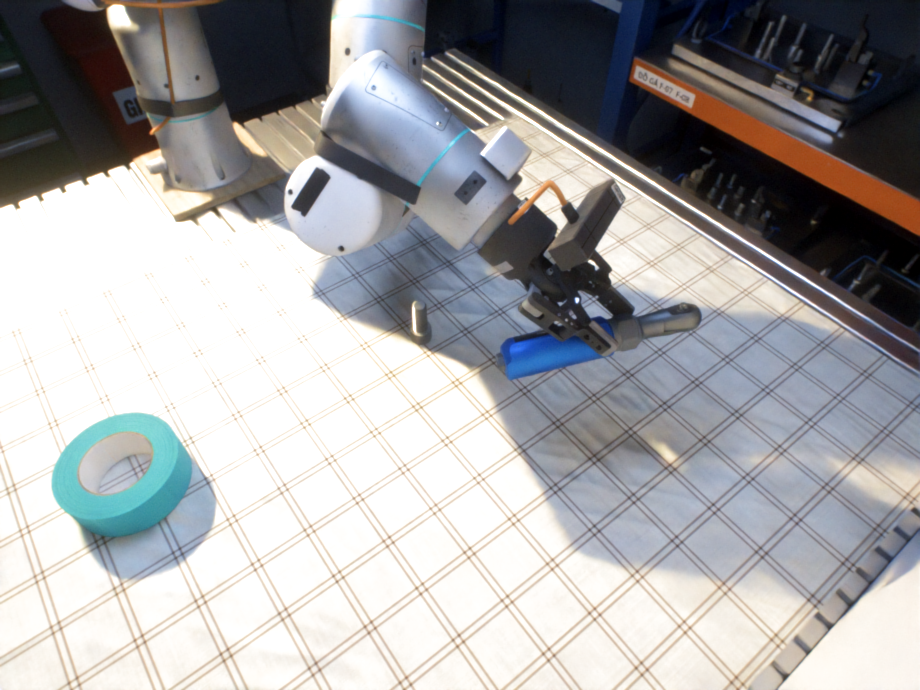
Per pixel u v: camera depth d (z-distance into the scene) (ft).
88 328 2.848
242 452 2.435
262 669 1.943
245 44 9.153
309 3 9.348
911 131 3.992
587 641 1.993
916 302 4.614
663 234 3.256
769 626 2.021
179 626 2.025
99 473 2.338
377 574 2.131
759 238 3.239
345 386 2.636
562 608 2.058
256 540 2.208
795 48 4.525
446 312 2.907
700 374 2.673
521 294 2.980
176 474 2.239
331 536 2.217
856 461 2.404
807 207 5.302
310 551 2.183
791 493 2.319
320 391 2.620
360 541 2.205
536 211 1.974
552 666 1.947
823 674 1.613
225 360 2.727
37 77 7.834
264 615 2.046
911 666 1.148
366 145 1.902
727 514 2.267
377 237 2.094
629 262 3.121
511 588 2.100
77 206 3.421
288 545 2.196
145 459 2.416
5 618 2.042
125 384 2.646
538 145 3.784
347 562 2.157
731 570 2.137
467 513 2.271
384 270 3.088
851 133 3.978
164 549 2.188
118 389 2.629
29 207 3.416
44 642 1.995
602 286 2.133
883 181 3.656
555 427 2.505
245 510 2.281
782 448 2.441
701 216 3.377
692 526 2.238
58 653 1.974
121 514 2.105
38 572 2.138
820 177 3.946
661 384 2.639
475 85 4.258
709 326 2.847
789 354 2.742
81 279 3.112
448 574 2.130
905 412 2.547
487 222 1.954
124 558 2.168
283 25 9.318
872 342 2.788
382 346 2.776
